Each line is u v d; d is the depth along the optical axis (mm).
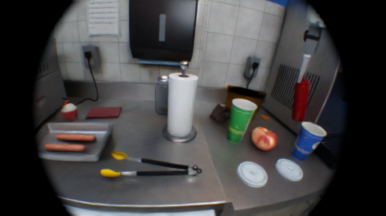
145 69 767
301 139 466
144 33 573
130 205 302
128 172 361
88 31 635
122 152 448
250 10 684
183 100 465
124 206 299
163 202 320
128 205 301
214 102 897
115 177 362
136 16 539
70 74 721
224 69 820
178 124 507
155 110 731
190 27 584
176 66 779
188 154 474
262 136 494
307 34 379
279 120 773
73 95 765
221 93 874
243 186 379
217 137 576
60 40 630
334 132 586
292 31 647
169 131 541
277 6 682
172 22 567
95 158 388
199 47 747
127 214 326
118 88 784
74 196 290
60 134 439
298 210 521
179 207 320
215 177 401
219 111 669
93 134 501
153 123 621
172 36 592
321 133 453
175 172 380
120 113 667
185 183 374
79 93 765
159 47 607
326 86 483
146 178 374
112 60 722
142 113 690
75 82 733
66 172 343
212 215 350
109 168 385
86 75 738
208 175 405
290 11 642
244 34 740
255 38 755
